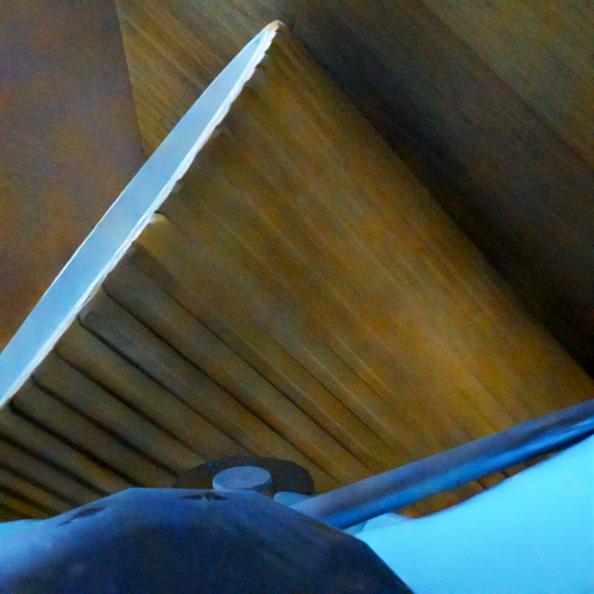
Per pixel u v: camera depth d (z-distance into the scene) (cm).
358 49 14.1
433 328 13.3
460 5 11.1
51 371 10.9
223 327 11.5
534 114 11.8
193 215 11.1
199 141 11.6
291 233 11.9
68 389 11.2
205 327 11.3
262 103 12.2
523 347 14.7
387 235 13.0
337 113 13.6
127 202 20.2
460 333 13.7
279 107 12.3
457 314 13.6
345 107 14.1
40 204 36.8
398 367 12.8
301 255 12.0
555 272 15.3
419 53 12.8
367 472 12.6
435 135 14.5
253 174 11.7
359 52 14.2
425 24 12.0
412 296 13.0
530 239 15.0
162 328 11.2
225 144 11.5
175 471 12.0
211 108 18.7
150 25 21.4
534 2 10.0
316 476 12.4
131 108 37.7
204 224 11.3
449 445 13.2
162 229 11.0
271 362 11.8
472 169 14.5
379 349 12.7
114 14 38.1
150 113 29.1
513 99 11.9
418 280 13.3
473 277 14.6
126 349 11.1
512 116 12.3
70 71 37.6
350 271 12.5
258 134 12.0
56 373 10.9
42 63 37.5
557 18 9.9
